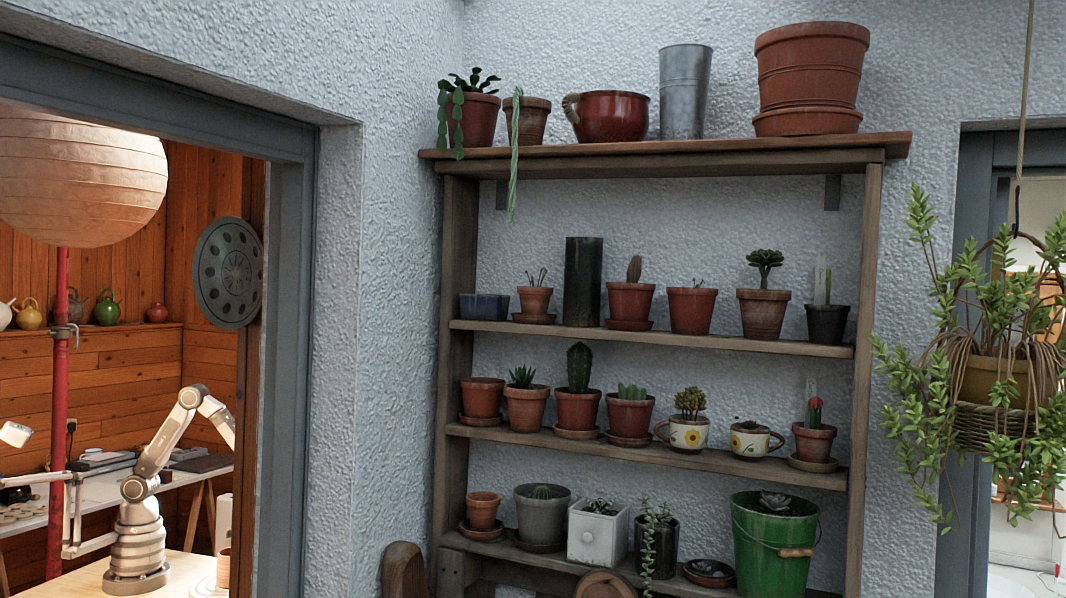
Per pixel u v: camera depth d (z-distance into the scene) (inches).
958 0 47.14
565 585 56.77
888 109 48.71
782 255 51.44
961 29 47.07
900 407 48.69
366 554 52.92
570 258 54.39
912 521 48.50
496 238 60.27
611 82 56.19
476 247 60.66
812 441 47.62
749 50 52.15
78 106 36.29
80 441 159.01
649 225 55.16
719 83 53.01
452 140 55.12
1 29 33.09
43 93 35.00
